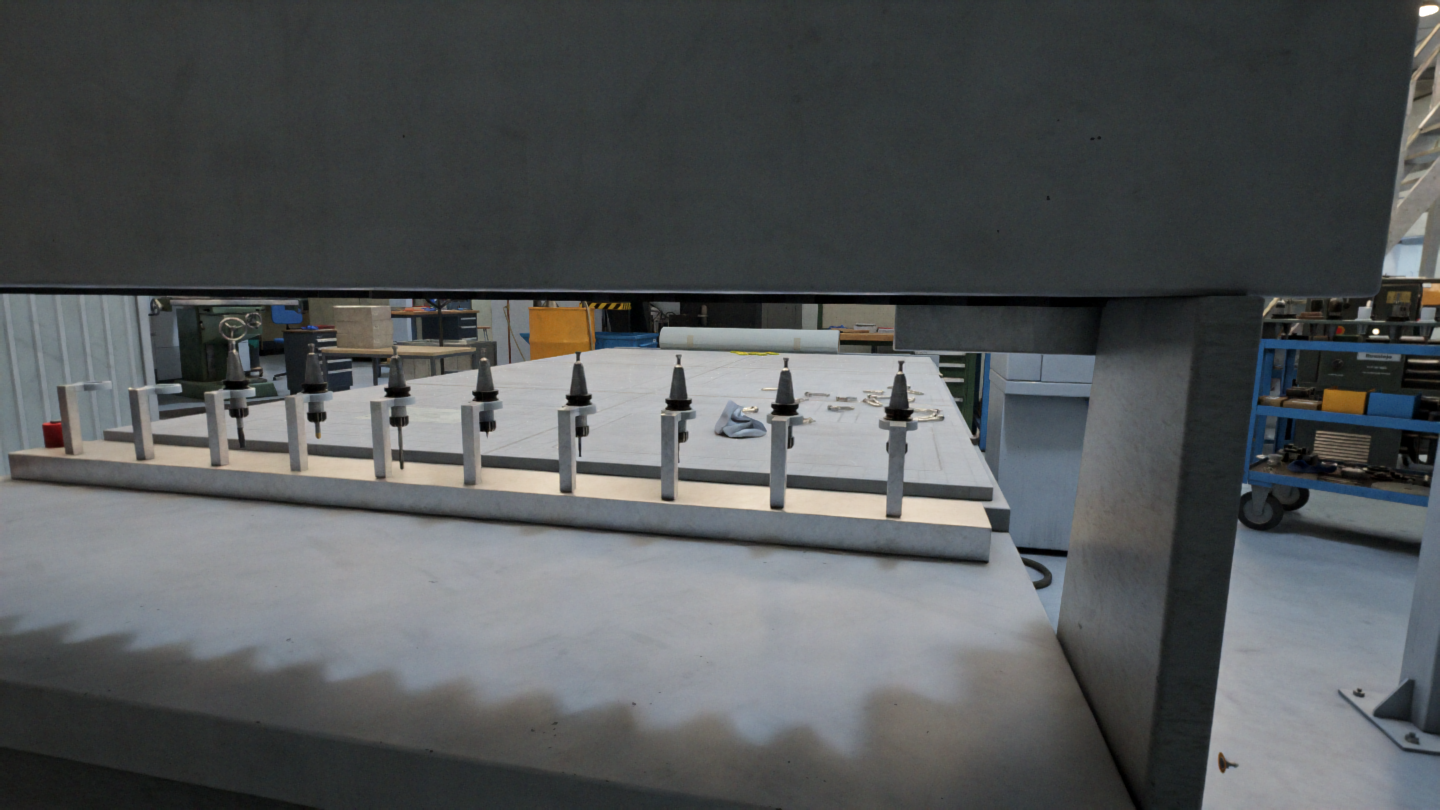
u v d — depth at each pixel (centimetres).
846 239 57.5
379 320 471.9
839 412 211.7
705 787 58.8
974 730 67.0
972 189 54.9
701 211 59.7
